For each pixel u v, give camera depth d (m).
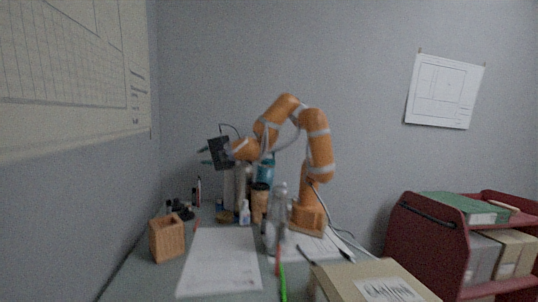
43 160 0.313
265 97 0.991
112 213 0.514
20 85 0.272
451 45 1.220
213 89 0.922
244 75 0.945
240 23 0.895
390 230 1.312
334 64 1.050
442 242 1.012
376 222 1.357
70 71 0.355
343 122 1.133
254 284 0.497
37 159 0.303
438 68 1.227
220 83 0.924
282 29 0.947
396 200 1.365
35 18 0.291
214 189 1.018
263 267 0.562
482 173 1.538
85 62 0.392
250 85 0.961
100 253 0.469
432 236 1.058
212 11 0.858
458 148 1.418
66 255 0.367
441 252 1.016
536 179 1.726
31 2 0.284
